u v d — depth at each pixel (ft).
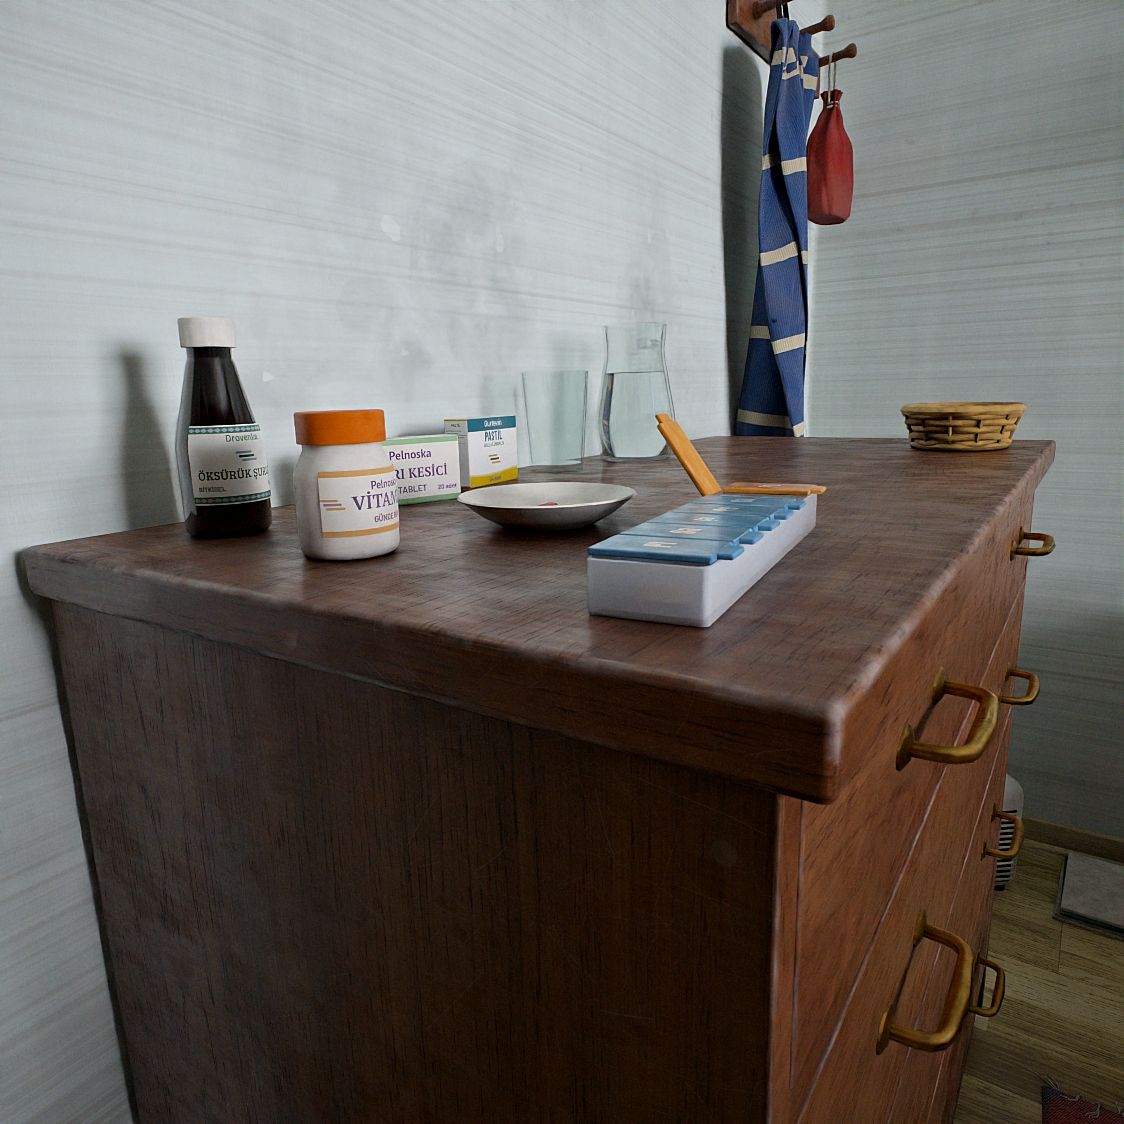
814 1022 0.958
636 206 3.416
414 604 1.044
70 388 1.623
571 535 1.499
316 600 1.078
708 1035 0.861
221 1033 1.530
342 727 1.125
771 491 1.434
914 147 4.937
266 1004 1.407
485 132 2.578
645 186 3.463
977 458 2.696
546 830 0.939
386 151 2.243
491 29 2.553
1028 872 5.009
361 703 1.090
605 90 3.132
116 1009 1.838
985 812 2.881
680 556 0.909
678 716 0.762
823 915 0.942
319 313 2.110
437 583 1.154
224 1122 1.600
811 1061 0.979
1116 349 4.563
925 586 1.064
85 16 1.578
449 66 2.414
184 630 1.251
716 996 0.845
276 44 1.927
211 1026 1.549
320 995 1.298
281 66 1.944
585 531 1.537
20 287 1.532
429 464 1.989
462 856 1.033
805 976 0.899
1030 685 2.890
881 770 1.154
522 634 0.904
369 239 2.224
